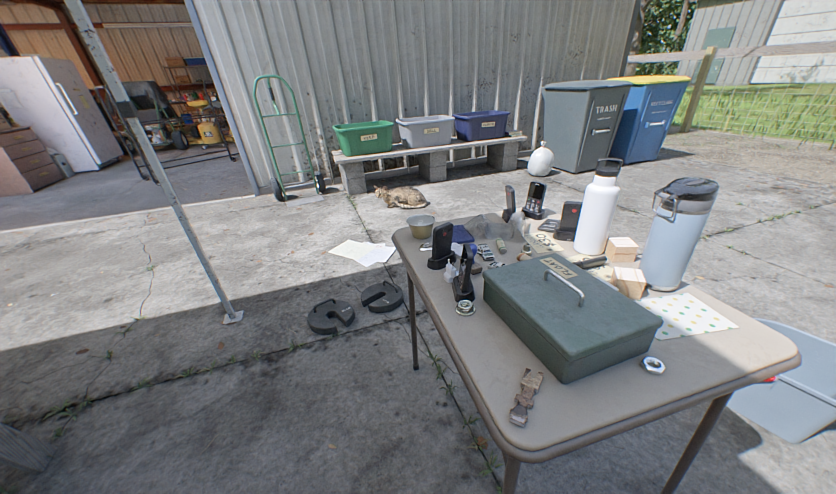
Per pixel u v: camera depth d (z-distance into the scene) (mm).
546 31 3819
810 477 959
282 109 3304
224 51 2957
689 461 779
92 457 1121
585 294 584
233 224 2923
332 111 3491
